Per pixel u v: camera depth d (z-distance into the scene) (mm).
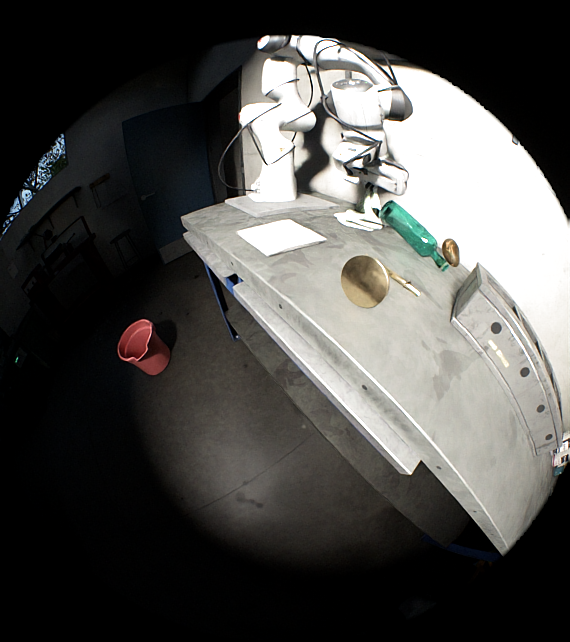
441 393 146
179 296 1489
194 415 916
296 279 239
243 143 736
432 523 315
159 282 1643
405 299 230
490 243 241
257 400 994
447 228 364
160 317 1341
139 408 889
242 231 321
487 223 211
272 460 804
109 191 861
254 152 757
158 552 297
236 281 377
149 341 856
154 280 1675
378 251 314
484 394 137
